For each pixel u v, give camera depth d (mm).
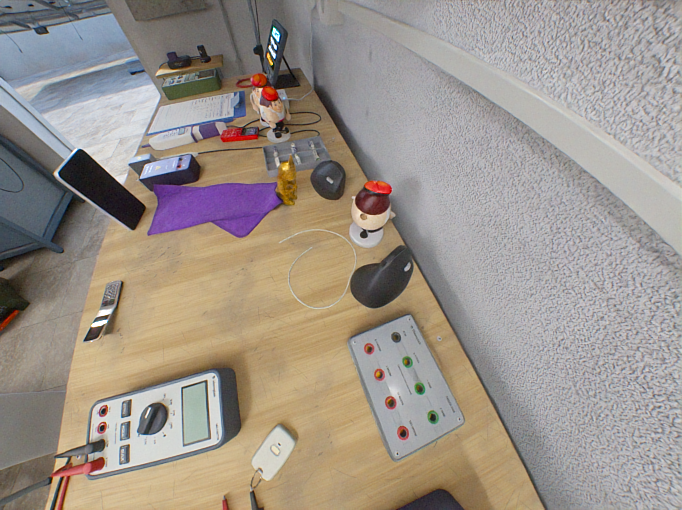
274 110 508
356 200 327
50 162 1315
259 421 257
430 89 292
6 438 608
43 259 1294
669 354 122
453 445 245
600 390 173
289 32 1181
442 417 226
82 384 263
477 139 244
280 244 402
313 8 536
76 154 298
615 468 165
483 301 308
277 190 418
